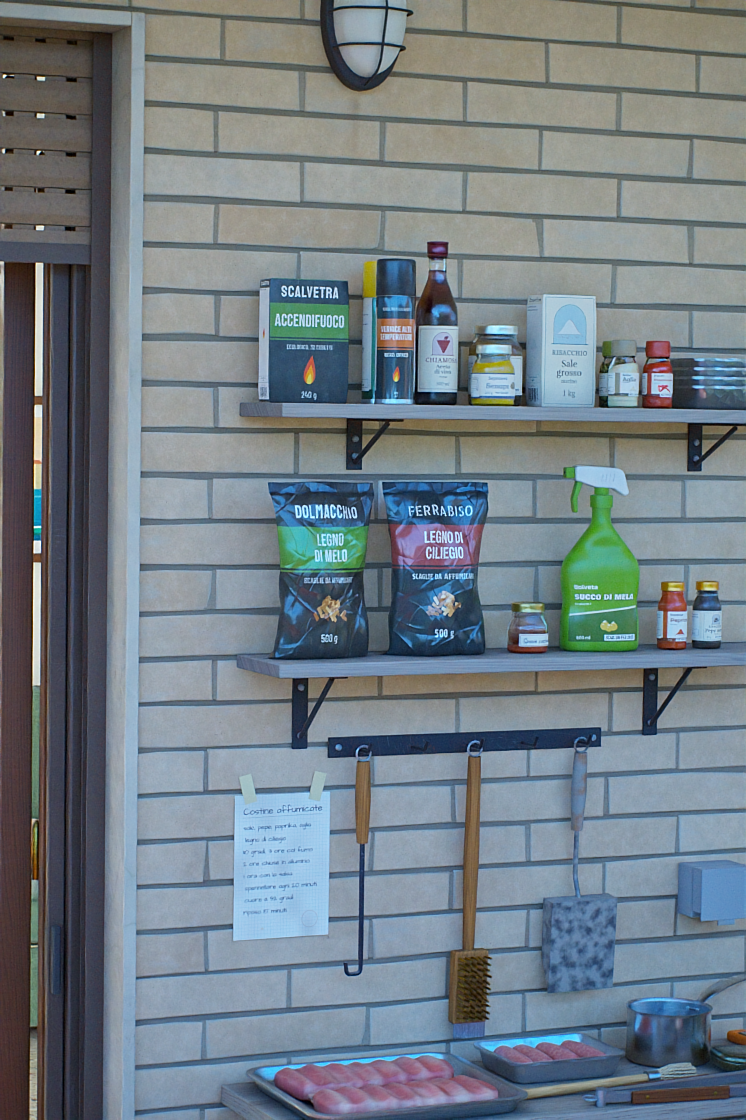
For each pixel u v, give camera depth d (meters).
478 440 4.063
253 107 3.895
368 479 4.000
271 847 3.962
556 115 4.088
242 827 3.942
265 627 3.943
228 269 3.891
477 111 4.034
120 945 3.876
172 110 3.844
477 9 4.026
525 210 4.074
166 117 3.841
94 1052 3.947
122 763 3.861
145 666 3.872
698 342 4.205
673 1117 3.862
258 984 3.968
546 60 4.079
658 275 4.172
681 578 4.216
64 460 3.941
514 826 4.124
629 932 4.211
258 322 3.913
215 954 3.939
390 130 3.980
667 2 4.152
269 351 3.834
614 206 4.134
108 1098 3.932
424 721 4.054
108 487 3.909
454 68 4.016
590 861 4.183
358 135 3.961
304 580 3.832
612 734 4.186
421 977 4.073
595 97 4.113
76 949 3.971
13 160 3.837
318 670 3.794
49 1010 3.975
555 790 4.148
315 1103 3.754
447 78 4.017
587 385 4.022
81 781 3.961
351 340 3.978
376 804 4.028
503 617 4.095
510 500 4.090
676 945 4.246
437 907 4.077
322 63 3.933
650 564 4.197
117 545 3.874
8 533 4.102
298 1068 3.928
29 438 4.101
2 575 4.103
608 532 4.039
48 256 3.863
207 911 3.929
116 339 3.871
